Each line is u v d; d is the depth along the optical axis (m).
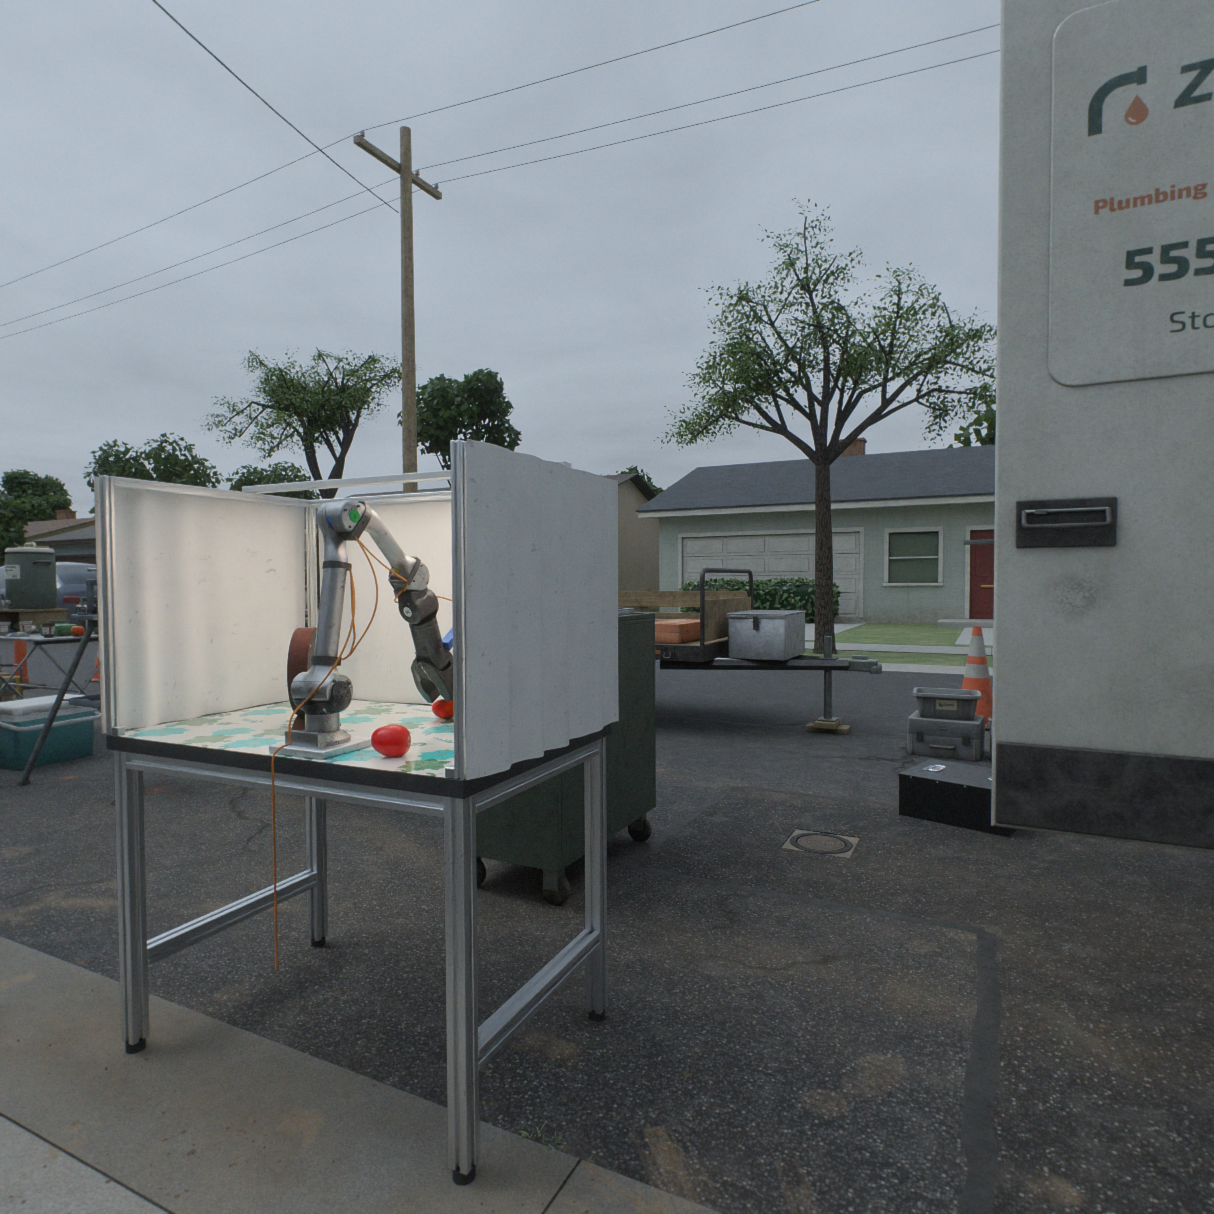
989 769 3.461
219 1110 1.524
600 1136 1.442
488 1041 1.380
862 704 6.426
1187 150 1.488
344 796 1.413
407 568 1.685
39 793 3.826
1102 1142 1.420
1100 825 1.586
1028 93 1.609
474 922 1.336
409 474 1.768
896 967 2.065
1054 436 1.607
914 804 3.359
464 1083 1.318
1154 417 1.529
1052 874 2.709
